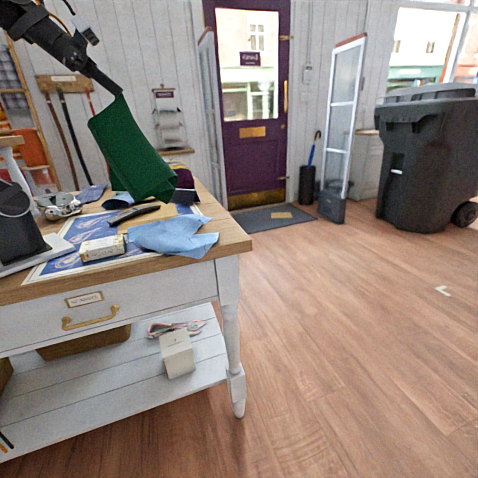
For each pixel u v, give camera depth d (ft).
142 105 7.475
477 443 2.734
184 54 7.300
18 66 6.028
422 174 6.592
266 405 3.223
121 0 6.407
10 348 1.751
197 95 7.838
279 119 8.992
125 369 3.122
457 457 2.636
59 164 7.404
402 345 3.910
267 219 8.912
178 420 3.124
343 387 3.373
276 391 3.378
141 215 2.507
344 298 4.965
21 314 1.680
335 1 8.022
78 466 2.761
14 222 1.691
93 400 2.793
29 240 1.778
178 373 2.973
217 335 3.523
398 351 3.819
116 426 3.104
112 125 1.873
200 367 3.085
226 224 2.205
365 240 7.098
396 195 7.607
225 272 2.067
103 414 2.651
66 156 7.379
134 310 1.951
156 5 6.664
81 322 1.846
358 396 3.256
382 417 3.018
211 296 2.143
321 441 2.836
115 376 3.043
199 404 3.284
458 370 3.492
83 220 2.516
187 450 2.835
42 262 1.771
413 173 6.704
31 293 1.542
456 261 5.893
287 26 7.869
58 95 6.612
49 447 2.943
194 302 2.109
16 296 1.520
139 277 1.850
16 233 1.715
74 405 2.755
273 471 2.623
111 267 1.655
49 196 2.665
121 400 2.774
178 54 7.253
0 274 1.603
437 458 2.638
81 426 2.558
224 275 2.076
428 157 6.361
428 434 2.835
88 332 1.899
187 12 6.932
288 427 2.982
